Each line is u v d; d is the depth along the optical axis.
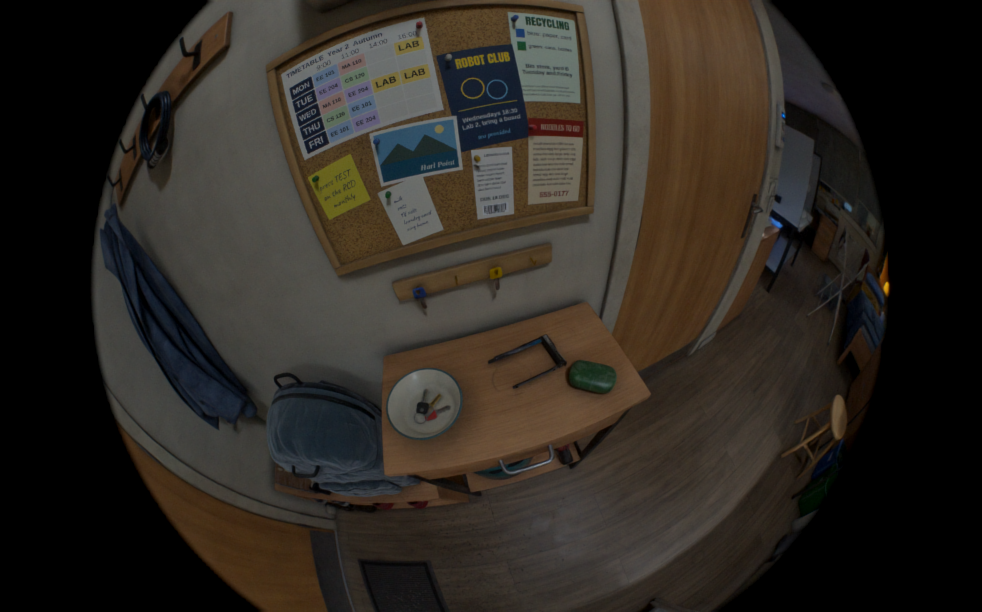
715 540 0.311
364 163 0.294
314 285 0.392
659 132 0.362
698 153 0.403
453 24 0.200
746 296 1.140
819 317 0.846
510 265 0.459
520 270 0.487
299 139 0.239
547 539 0.652
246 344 0.419
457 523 0.756
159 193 0.132
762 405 0.741
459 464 0.329
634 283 0.612
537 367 0.456
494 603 0.396
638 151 0.365
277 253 0.333
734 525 0.309
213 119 0.147
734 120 0.346
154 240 0.165
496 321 0.558
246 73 0.136
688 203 0.489
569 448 0.780
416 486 0.579
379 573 0.492
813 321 0.873
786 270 1.459
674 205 0.482
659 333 0.861
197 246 0.249
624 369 0.416
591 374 0.392
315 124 0.236
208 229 0.247
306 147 0.250
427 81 0.247
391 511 0.793
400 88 0.244
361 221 0.343
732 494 0.468
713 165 0.430
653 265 0.590
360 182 0.306
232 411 0.366
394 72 0.227
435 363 0.493
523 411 0.391
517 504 0.811
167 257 0.210
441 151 0.312
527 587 0.460
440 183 0.342
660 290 0.673
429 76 0.243
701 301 0.835
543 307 0.568
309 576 0.262
